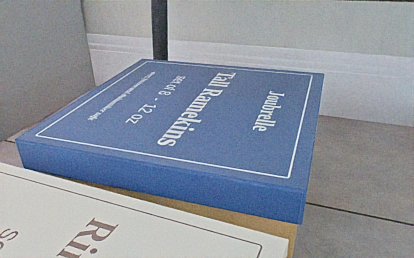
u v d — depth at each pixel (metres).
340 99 0.674
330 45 0.647
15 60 0.640
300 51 0.667
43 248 0.252
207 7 0.694
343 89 0.663
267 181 0.282
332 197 0.485
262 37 0.684
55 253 0.248
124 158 0.318
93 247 0.252
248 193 0.291
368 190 0.496
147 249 0.249
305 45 0.663
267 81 0.471
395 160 0.558
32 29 0.664
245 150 0.323
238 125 0.366
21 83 0.660
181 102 0.420
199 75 0.498
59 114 0.400
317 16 0.632
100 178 0.340
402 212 0.456
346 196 0.486
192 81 0.479
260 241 0.253
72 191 0.308
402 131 0.637
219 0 0.679
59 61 0.741
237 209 0.303
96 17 0.793
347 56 0.641
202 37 0.727
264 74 0.495
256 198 0.290
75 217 0.279
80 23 0.781
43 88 0.712
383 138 0.618
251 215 0.307
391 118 0.657
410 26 0.589
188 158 0.314
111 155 0.322
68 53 0.761
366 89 0.648
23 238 0.261
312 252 0.403
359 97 0.660
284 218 0.291
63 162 0.346
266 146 0.329
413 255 0.396
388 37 0.608
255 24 0.677
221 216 0.319
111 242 0.256
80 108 0.412
